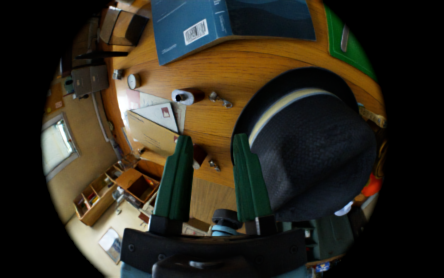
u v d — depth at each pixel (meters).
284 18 0.083
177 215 0.054
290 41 0.106
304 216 0.102
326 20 0.056
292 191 0.083
